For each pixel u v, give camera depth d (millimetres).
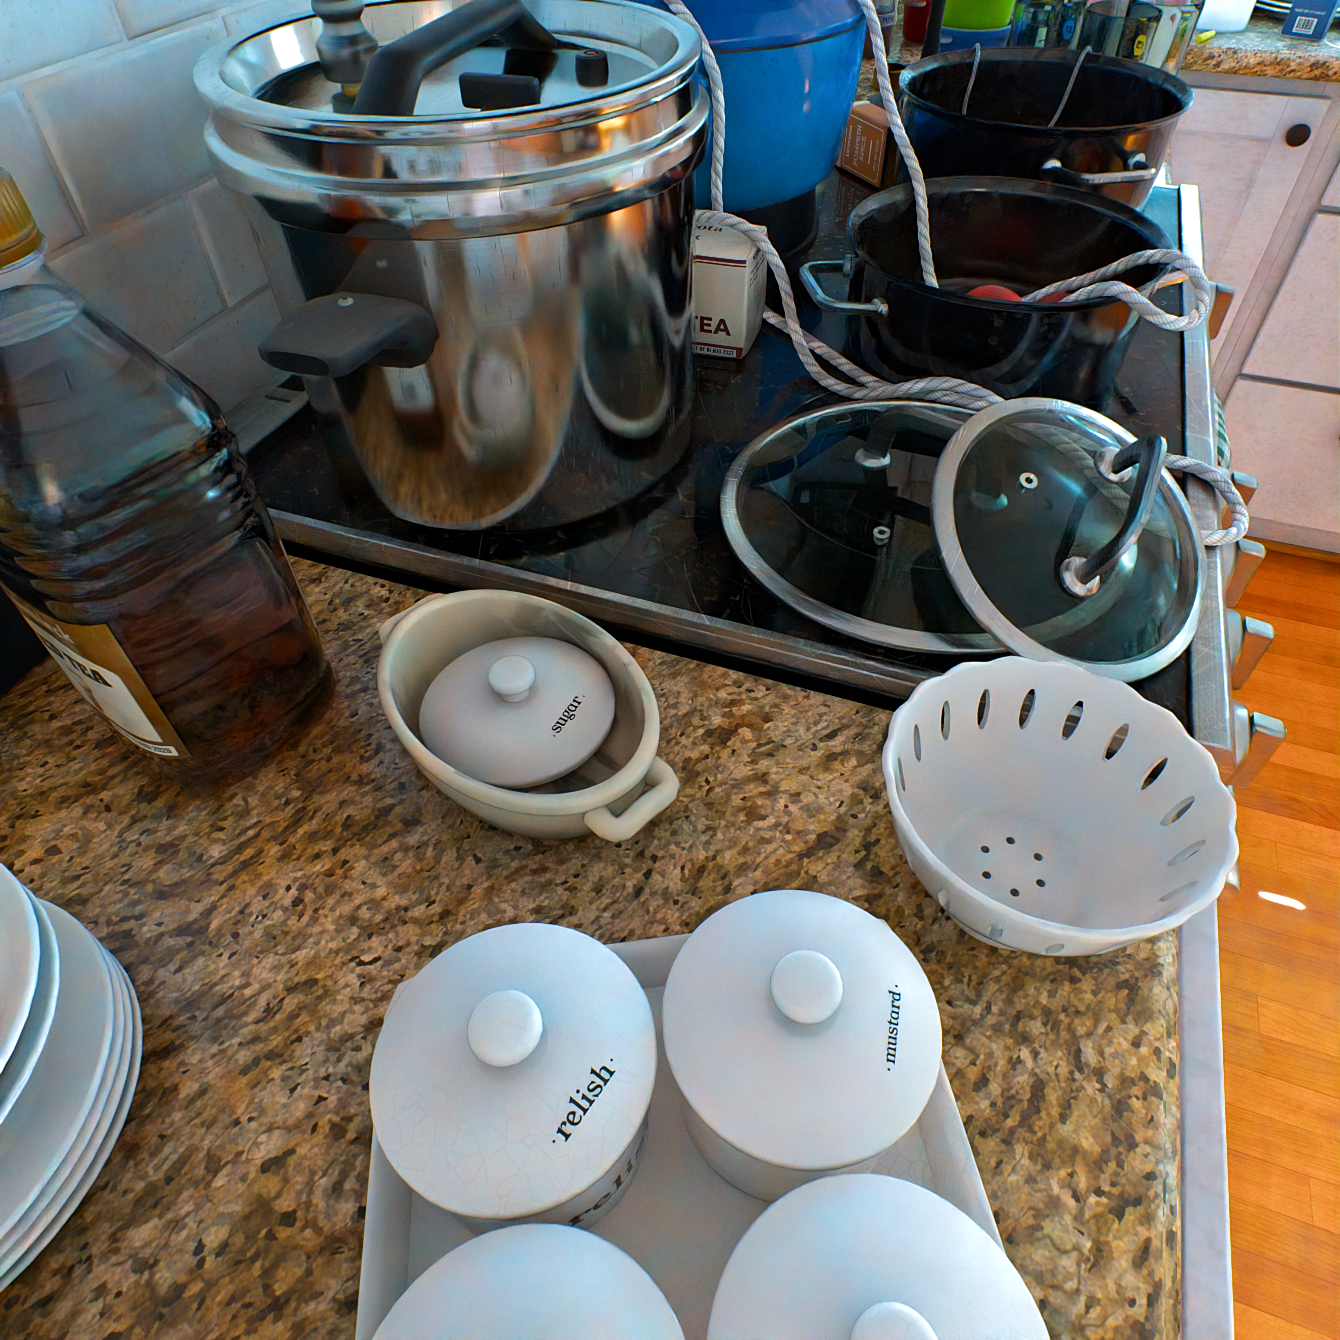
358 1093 349
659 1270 304
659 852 421
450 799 426
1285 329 1599
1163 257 594
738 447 607
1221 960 1335
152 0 521
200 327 610
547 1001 289
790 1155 265
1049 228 711
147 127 537
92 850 425
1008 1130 338
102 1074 317
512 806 389
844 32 685
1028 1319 236
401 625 461
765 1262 244
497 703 430
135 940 394
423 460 499
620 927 395
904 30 1398
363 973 382
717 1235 310
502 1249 248
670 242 475
